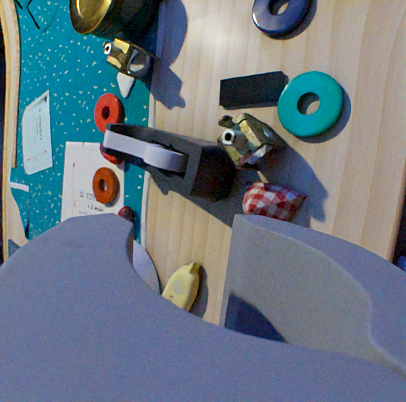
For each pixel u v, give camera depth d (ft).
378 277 0.173
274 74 0.868
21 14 1.991
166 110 1.177
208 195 0.908
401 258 2.964
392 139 0.710
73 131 1.613
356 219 0.777
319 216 0.836
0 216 10.837
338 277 0.184
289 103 0.840
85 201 1.574
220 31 1.001
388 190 0.724
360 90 0.748
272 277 0.262
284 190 0.839
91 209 1.543
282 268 0.249
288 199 0.823
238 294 0.321
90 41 1.484
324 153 0.818
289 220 0.890
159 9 1.170
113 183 1.368
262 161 0.933
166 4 1.147
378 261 0.198
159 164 0.939
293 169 0.874
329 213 0.819
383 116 0.719
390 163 0.717
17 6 2.008
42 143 1.850
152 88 1.216
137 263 1.204
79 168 1.592
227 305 0.376
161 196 1.224
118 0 1.025
